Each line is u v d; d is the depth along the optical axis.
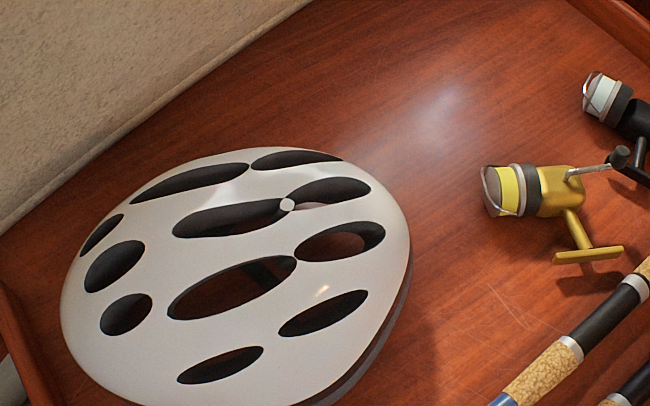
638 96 0.630
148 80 0.566
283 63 0.650
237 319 0.369
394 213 0.446
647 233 0.536
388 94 0.626
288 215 0.405
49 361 0.471
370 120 0.607
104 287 0.399
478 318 0.494
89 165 0.579
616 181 0.568
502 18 0.694
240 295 0.506
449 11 0.699
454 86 0.633
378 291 0.418
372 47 0.664
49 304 0.499
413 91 0.629
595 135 0.599
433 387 0.463
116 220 0.406
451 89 0.631
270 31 0.678
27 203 0.538
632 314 0.492
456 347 0.481
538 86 0.635
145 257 0.371
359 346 0.422
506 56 0.659
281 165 0.449
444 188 0.564
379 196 0.440
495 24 0.688
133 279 0.367
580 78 0.643
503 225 0.542
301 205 0.554
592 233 0.537
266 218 0.547
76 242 0.532
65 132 0.516
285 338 0.381
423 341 0.484
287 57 0.655
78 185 0.566
